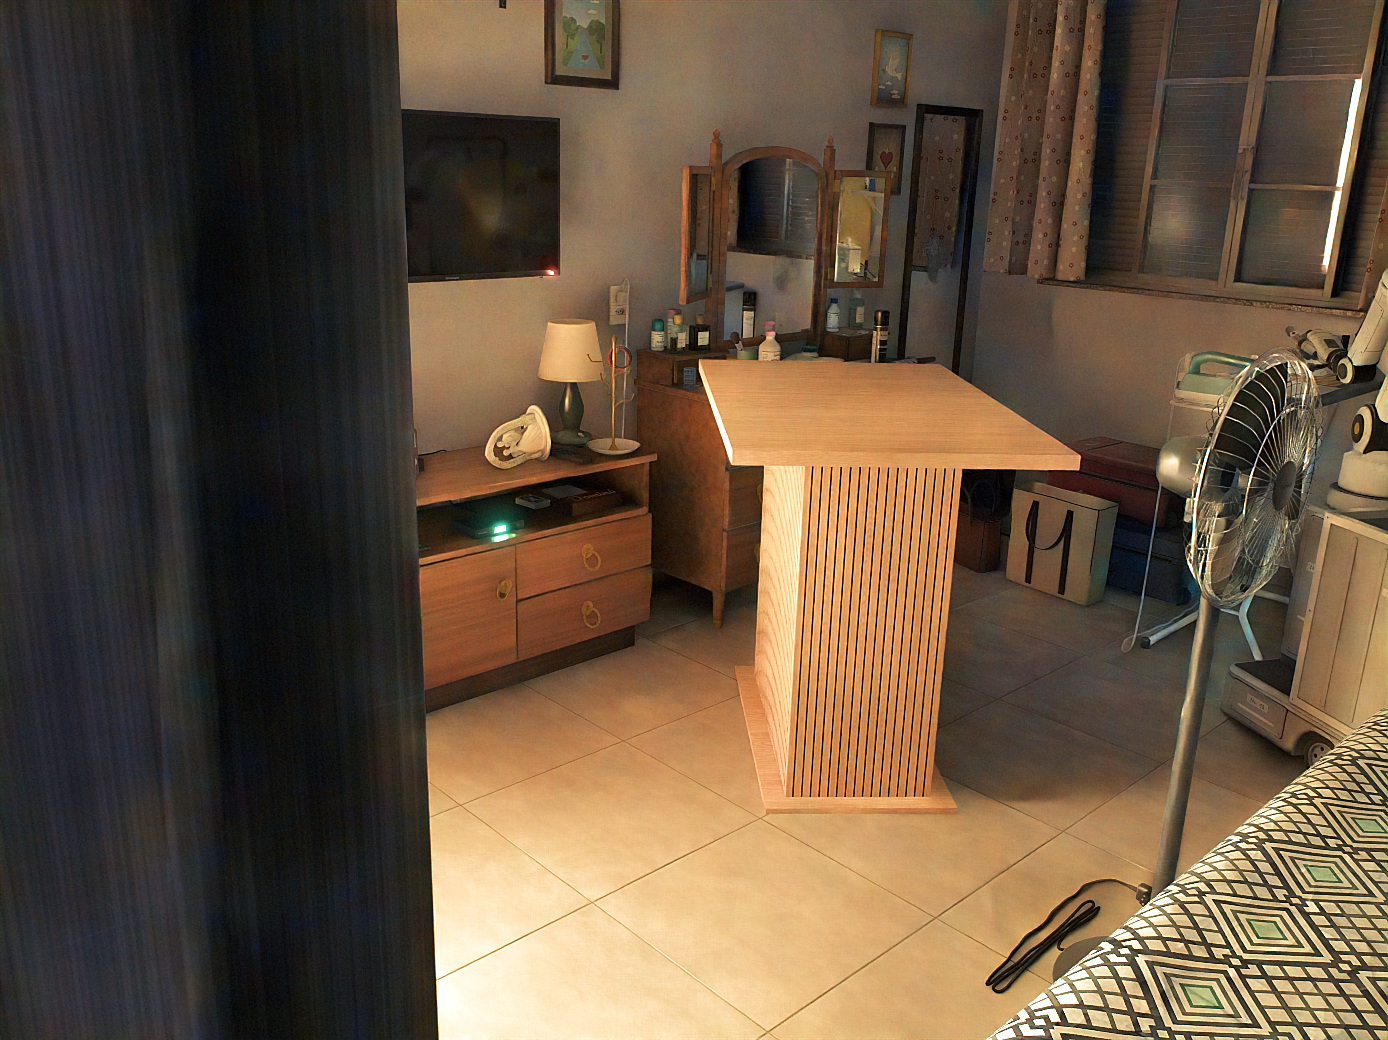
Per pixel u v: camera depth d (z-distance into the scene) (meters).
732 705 3.245
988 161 4.884
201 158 0.233
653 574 4.079
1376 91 3.937
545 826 2.630
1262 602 4.160
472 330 3.361
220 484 0.252
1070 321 4.780
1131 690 3.416
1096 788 2.865
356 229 0.254
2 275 0.219
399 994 0.312
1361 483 2.952
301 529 0.264
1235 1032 1.126
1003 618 3.937
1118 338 4.642
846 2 4.094
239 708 0.267
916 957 2.230
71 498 0.236
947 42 4.522
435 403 3.332
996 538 4.356
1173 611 4.048
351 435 0.265
